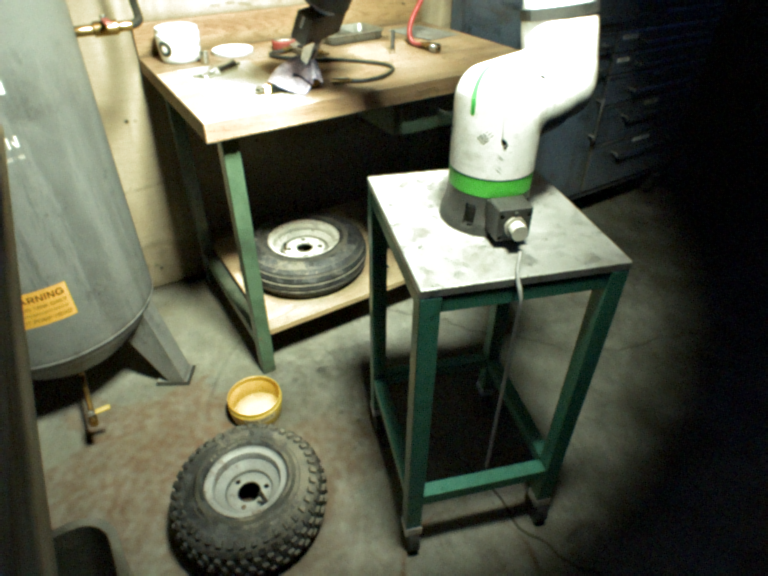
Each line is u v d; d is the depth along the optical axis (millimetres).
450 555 1178
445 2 1972
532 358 1675
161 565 1154
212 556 1053
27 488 208
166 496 1288
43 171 1043
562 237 856
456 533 1219
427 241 844
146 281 1431
